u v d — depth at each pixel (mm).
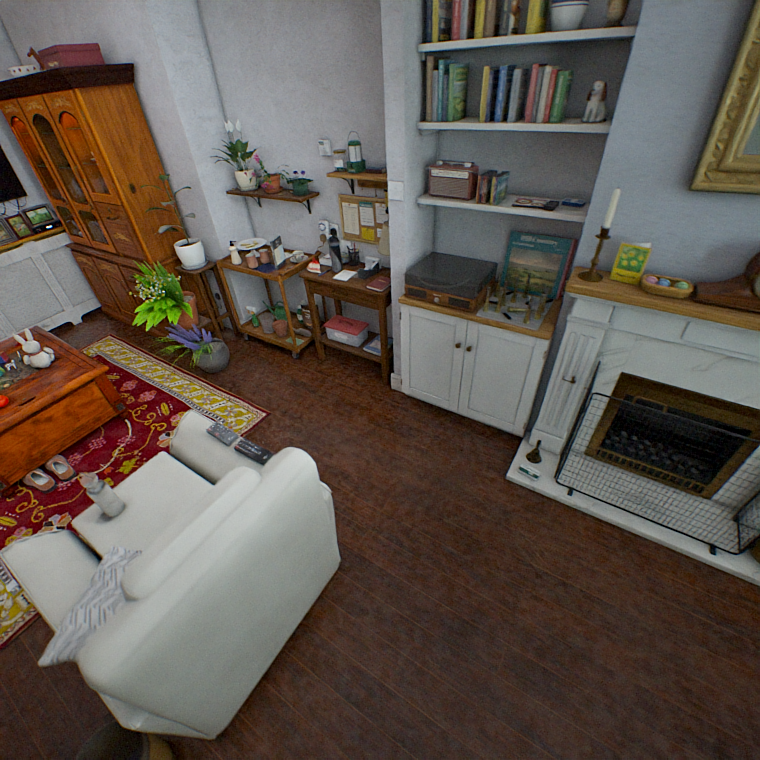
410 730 1336
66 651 1016
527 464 2149
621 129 1302
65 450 2493
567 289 1525
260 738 1341
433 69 1637
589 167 1701
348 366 3025
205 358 2927
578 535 1852
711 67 1101
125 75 2355
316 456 2342
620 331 1676
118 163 2526
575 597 1638
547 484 2040
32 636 1636
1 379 2379
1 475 2120
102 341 3554
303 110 2311
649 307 1396
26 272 3396
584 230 1548
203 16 2302
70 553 1392
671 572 1685
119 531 1481
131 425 2642
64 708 1431
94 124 2344
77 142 2634
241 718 1388
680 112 1196
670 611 1566
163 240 2951
